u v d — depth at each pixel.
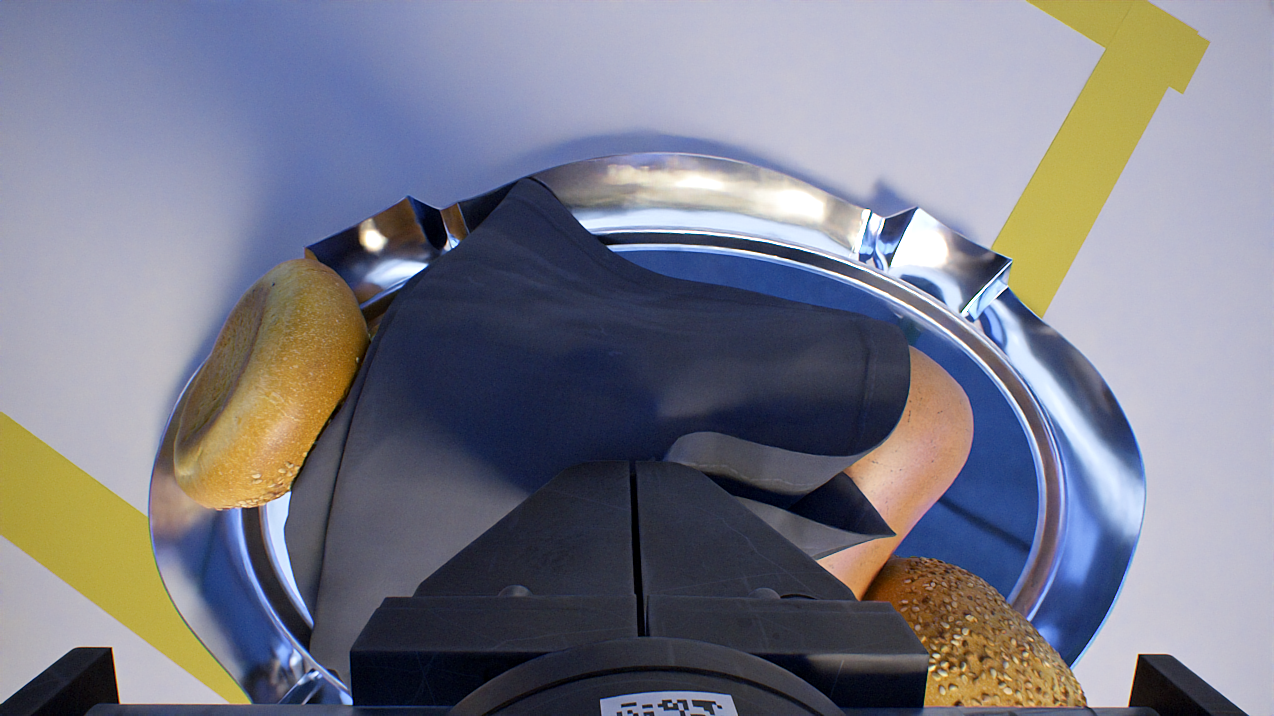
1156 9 0.287
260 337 0.176
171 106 0.253
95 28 0.257
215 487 0.174
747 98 0.268
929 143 0.269
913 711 0.082
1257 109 0.281
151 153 0.249
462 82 0.262
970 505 0.242
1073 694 0.171
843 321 0.208
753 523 0.131
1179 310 0.262
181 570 0.210
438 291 0.190
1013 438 0.247
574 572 0.110
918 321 0.254
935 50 0.277
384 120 0.257
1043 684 0.166
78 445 0.228
